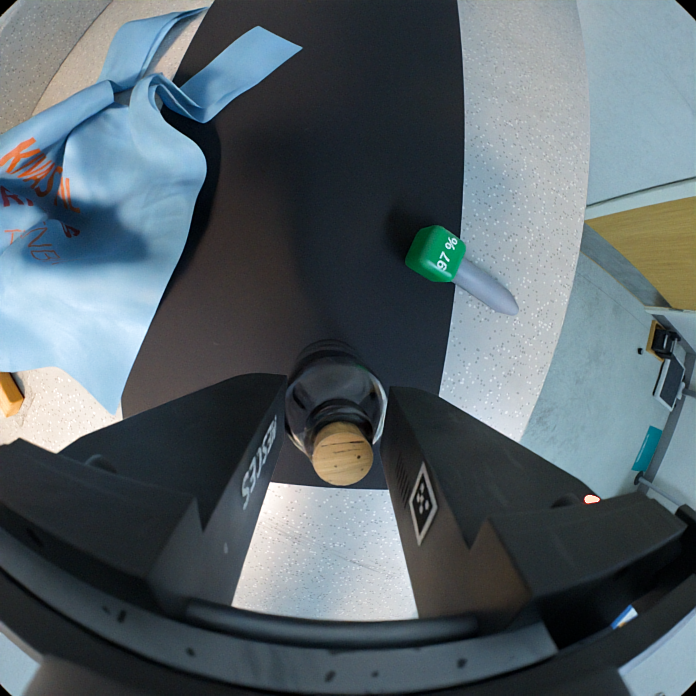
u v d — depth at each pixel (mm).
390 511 196
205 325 162
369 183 159
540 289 182
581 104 162
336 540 196
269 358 169
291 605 206
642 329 1233
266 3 125
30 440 162
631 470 1403
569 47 150
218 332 164
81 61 115
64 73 114
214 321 163
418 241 151
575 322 1170
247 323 165
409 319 173
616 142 440
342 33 138
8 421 157
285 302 165
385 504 195
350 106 149
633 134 378
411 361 176
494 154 165
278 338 167
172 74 134
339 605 210
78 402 164
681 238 562
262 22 130
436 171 160
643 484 1416
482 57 151
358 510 194
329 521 193
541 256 179
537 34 147
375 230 163
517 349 187
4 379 141
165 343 161
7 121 94
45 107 118
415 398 92
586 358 1206
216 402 72
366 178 158
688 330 1062
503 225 173
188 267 156
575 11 138
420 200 163
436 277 151
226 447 52
